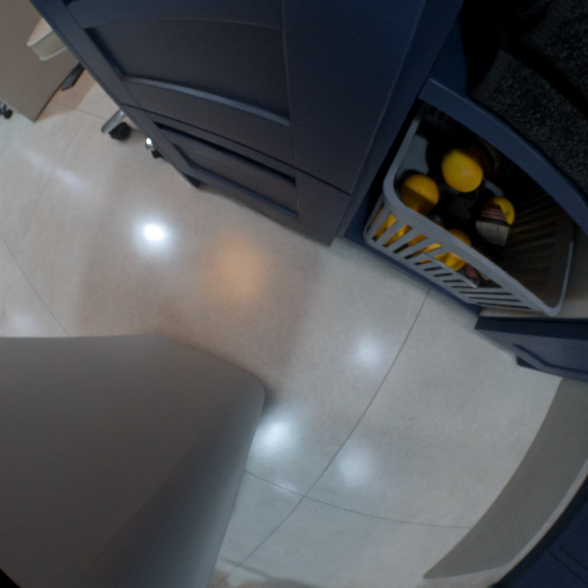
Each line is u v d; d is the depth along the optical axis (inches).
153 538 2.93
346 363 20.46
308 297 21.13
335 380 20.28
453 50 4.52
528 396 19.73
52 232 21.87
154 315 20.84
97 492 3.19
